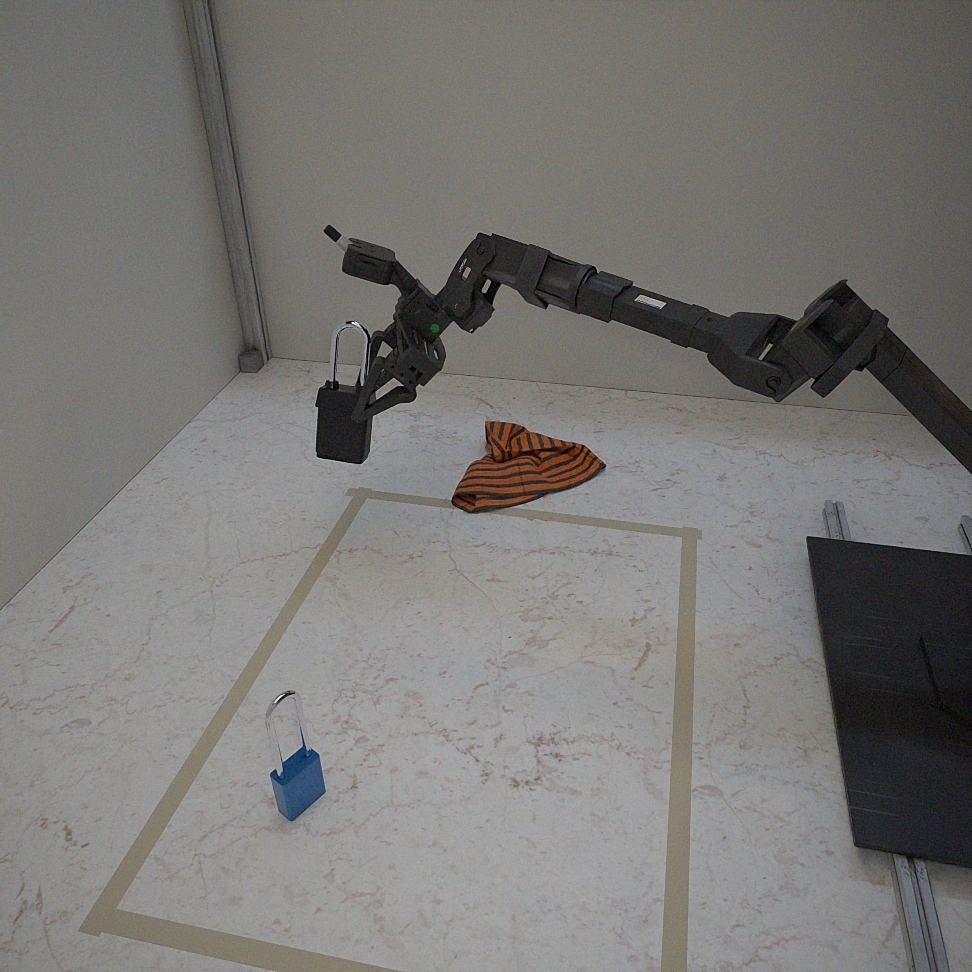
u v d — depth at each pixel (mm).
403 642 842
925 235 1070
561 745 736
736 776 708
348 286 1283
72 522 984
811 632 848
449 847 657
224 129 1160
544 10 1023
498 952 590
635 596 895
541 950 591
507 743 738
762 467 1098
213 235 1217
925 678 761
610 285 776
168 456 1135
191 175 1145
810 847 654
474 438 1166
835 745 733
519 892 626
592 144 1096
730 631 850
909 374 663
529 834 665
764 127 1042
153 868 645
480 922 608
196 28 1098
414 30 1067
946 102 987
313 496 1054
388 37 1078
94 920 612
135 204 1033
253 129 1181
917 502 1031
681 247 1144
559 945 594
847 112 1014
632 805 686
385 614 875
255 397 1270
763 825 670
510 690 788
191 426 1200
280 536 987
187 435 1180
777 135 1044
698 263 1151
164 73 1060
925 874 613
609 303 766
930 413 667
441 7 1046
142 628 862
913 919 586
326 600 894
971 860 616
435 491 1060
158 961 588
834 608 838
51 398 926
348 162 1178
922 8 942
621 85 1051
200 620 871
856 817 646
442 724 756
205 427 1198
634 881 632
